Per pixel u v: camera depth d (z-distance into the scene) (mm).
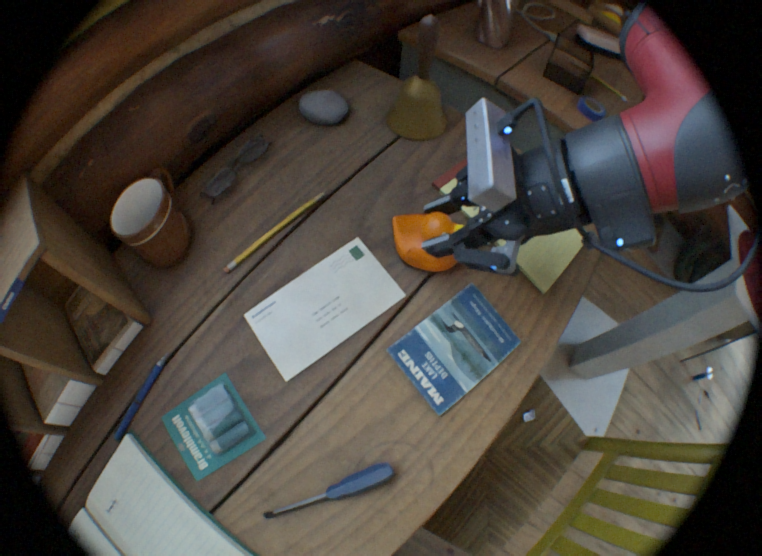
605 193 205
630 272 1255
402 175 455
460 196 337
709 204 156
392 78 538
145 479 292
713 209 1057
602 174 200
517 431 628
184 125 400
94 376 325
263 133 485
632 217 203
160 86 346
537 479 584
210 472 314
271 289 394
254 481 316
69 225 285
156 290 391
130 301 337
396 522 304
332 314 383
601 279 1239
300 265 405
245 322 379
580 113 478
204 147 474
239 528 293
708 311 474
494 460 612
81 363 314
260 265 405
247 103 472
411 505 311
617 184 195
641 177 181
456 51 521
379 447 335
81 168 310
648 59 167
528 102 201
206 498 303
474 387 358
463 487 588
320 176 453
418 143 478
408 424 344
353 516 306
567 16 671
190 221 428
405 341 370
